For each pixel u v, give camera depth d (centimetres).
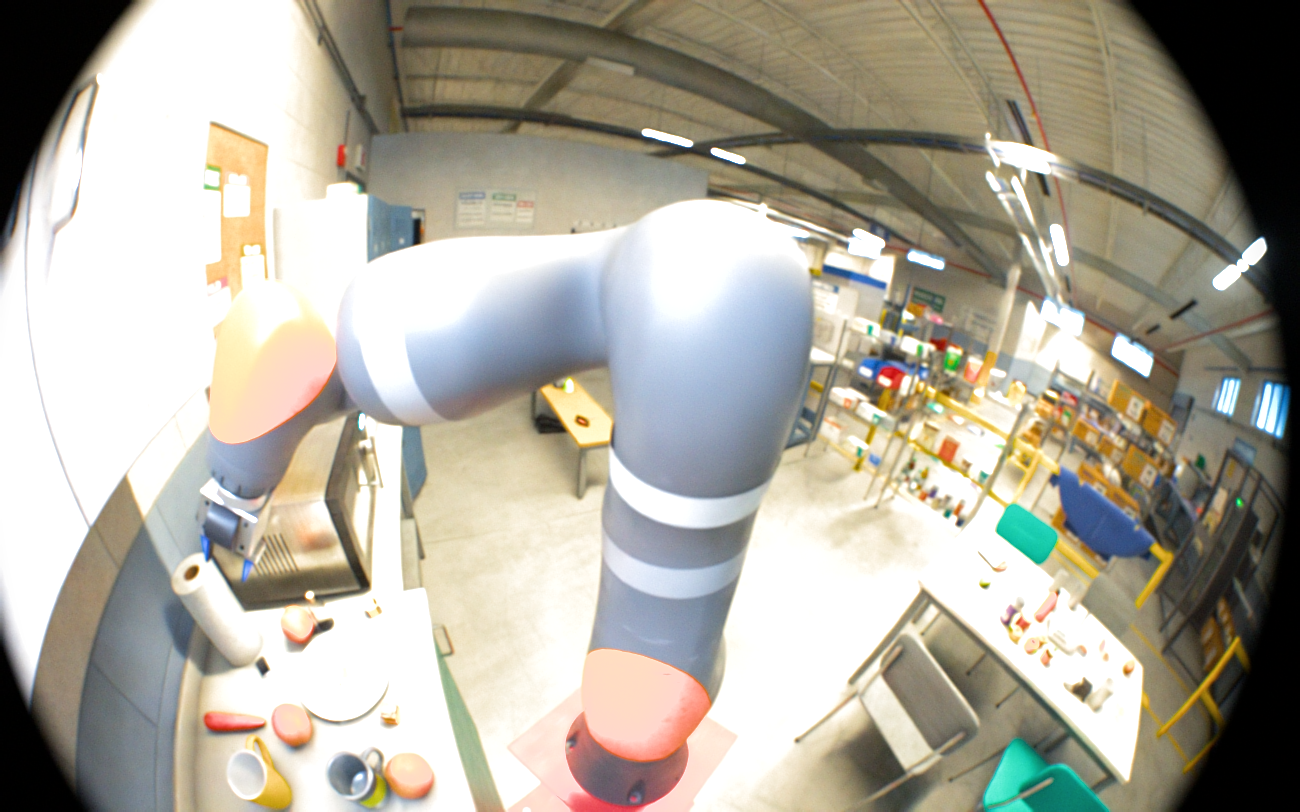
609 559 33.2
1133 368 576.8
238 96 47.7
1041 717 107.7
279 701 45.8
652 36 359.3
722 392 17.9
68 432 8.6
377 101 263.3
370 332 21.1
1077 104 115.5
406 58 370.7
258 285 23.2
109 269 12.1
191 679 35.9
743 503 24.2
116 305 14.6
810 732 124.2
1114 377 658.7
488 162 349.1
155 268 20.7
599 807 51.7
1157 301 232.8
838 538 252.9
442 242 23.4
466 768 60.5
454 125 798.2
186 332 30.2
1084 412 517.5
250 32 34.5
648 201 452.4
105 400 14.4
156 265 20.8
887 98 363.1
